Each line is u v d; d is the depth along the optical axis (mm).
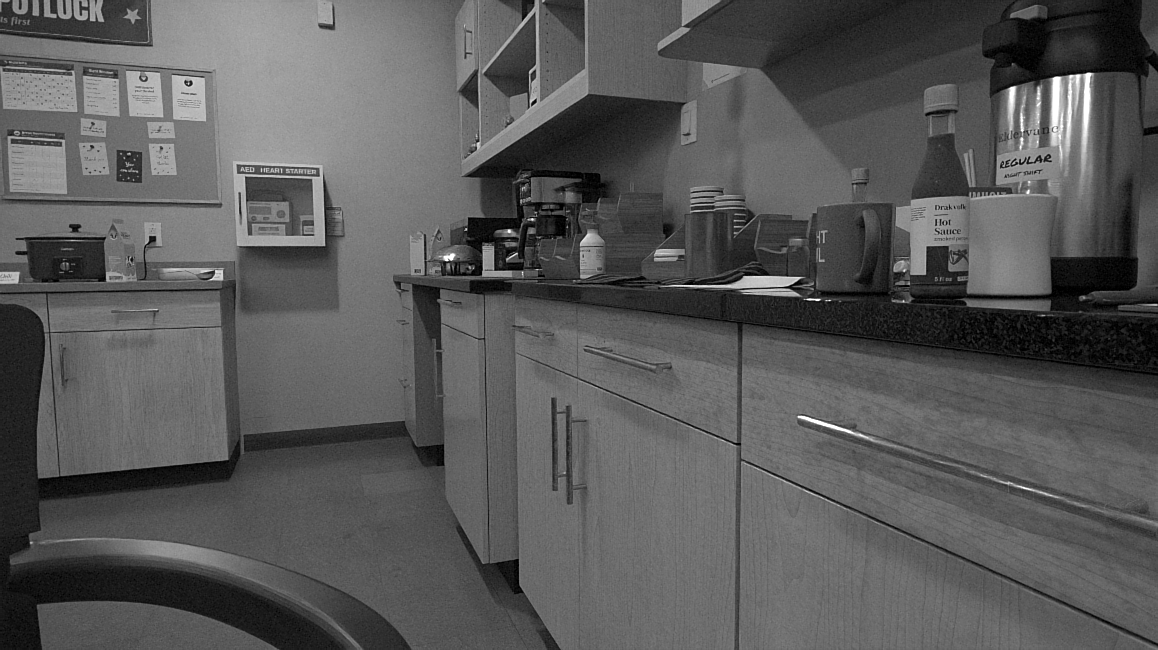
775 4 1272
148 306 2829
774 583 747
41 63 3031
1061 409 449
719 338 838
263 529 2447
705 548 887
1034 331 442
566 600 1419
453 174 3741
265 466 3235
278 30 3378
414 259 3274
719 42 1486
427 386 3168
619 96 1950
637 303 994
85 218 3142
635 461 1078
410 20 3602
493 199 3832
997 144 805
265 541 2338
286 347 3495
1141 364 385
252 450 3468
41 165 3058
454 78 3707
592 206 2347
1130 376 410
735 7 1285
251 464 3271
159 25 3194
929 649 556
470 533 2047
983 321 476
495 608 1864
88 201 3142
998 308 469
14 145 3017
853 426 622
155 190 3227
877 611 607
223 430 2965
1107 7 722
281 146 3420
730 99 1819
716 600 867
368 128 3564
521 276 2273
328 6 3419
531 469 1625
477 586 1995
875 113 1352
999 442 491
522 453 1694
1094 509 395
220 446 2965
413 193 3671
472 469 1984
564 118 2514
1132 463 410
